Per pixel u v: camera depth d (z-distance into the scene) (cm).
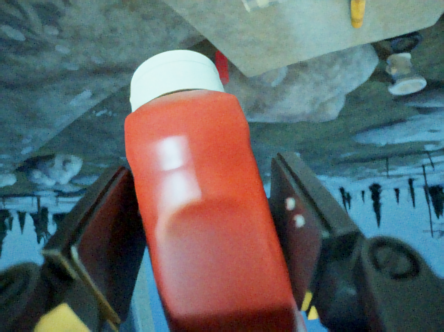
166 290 5.2
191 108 6.3
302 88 188.9
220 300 5.2
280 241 6.3
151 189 5.8
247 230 5.8
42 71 173.7
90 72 196.0
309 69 174.4
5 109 226.5
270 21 45.0
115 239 5.2
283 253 6.1
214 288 5.3
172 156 5.9
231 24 45.4
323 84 183.2
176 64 8.9
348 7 39.8
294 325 5.0
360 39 50.8
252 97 210.1
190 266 5.4
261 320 5.0
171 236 5.6
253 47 54.5
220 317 5.0
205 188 5.7
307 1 38.9
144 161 6.0
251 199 6.0
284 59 60.8
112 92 244.7
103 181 5.6
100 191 5.2
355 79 186.8
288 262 5.8
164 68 8.8
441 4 38.6
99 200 5.0
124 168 6.8
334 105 206.2
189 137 6.0
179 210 5.6
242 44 53.0
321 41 52.5
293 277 5.4
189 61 9.2
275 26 46.8
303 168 5.7
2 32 126.6
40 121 281.5
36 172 560.0
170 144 5.9
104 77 210.4
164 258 5.4
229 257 5.6
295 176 5.4
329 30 47.9
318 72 175.8
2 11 113.7
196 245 5.6
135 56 186.7
